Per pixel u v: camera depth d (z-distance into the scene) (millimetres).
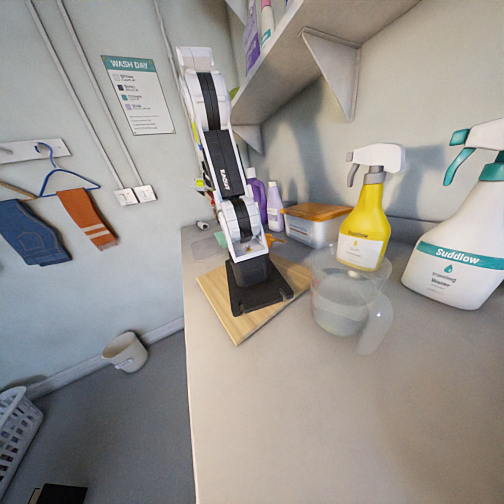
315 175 612
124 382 979
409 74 305
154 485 594
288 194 809
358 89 391
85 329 957
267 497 109
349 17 276
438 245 212
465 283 200
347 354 191
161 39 662
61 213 718
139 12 602
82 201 699
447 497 96
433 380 154
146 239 940
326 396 158
